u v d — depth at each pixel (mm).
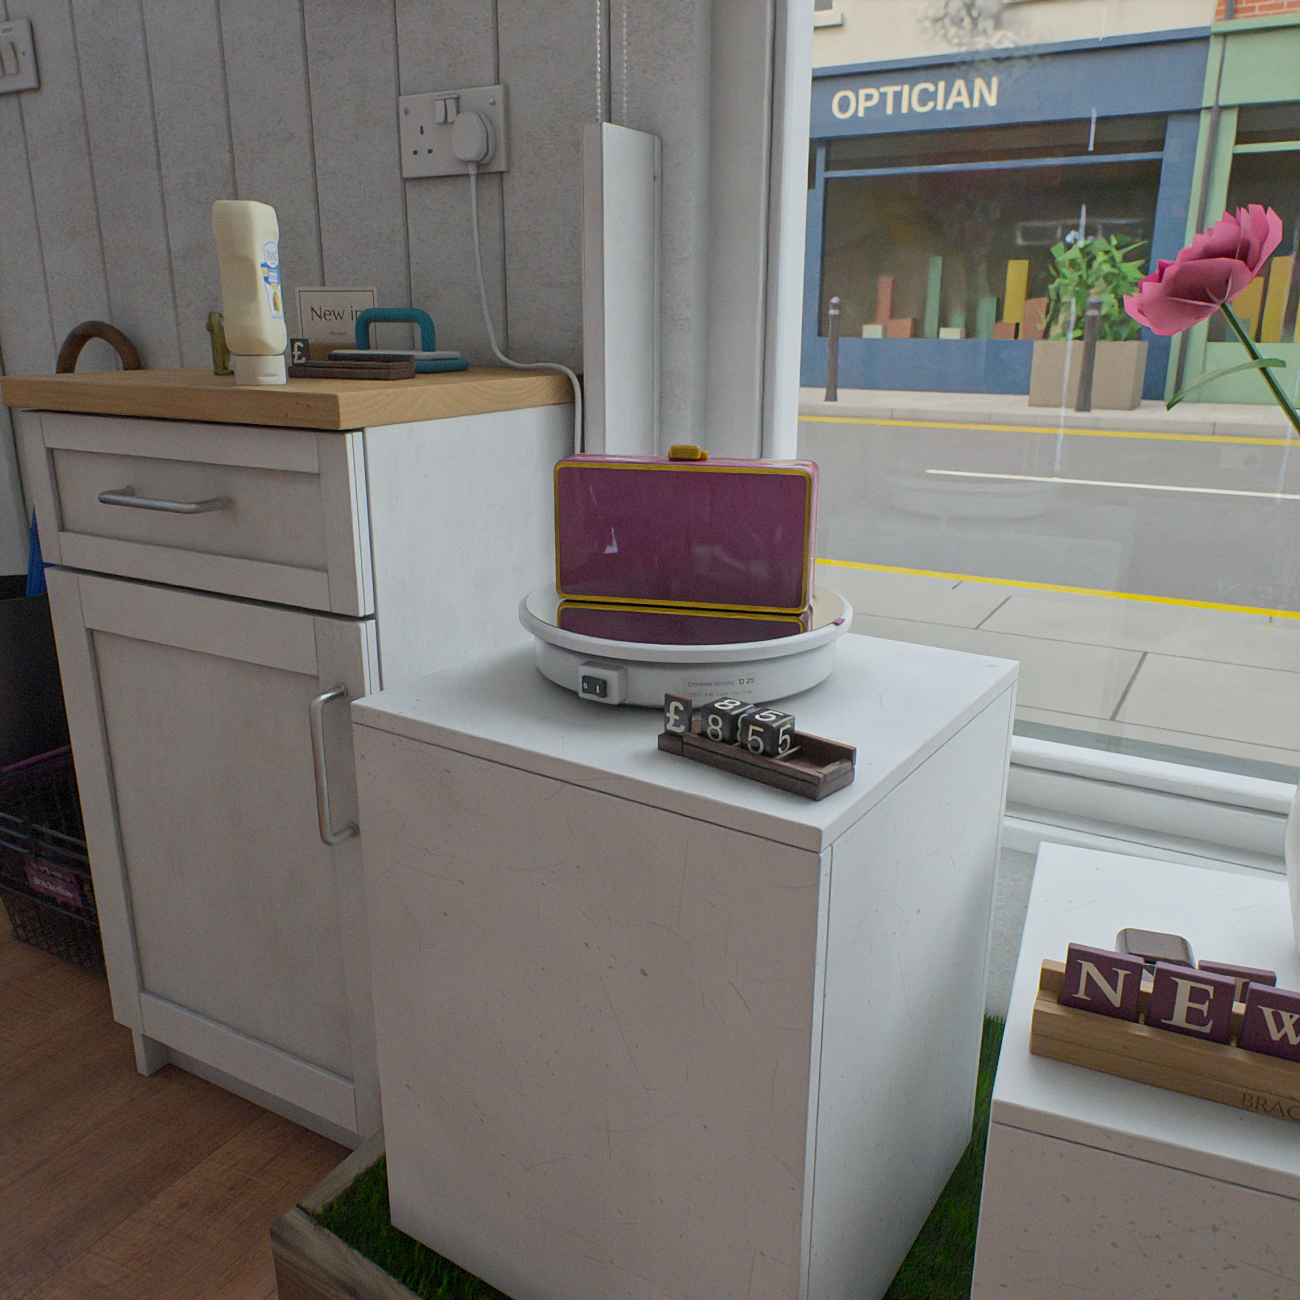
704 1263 721
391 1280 862
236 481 974
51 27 1529
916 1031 805
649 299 1167
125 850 1202
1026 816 1131
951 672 851
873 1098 745
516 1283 838
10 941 1603
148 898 1203
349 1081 1103
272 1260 1066
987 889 910
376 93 1294
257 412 912
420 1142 863
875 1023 723
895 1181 823
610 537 822
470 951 776
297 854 1060
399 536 956
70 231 1613
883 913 700
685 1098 695
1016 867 1144
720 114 1137
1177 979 616
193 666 1066
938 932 811
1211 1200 581
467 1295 848
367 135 1315
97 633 1129
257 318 929
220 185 1449
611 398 1130
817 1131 664
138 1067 1324
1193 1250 592
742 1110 672
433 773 753
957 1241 914
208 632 1031
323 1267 876
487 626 1082
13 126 1617
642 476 804
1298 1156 573
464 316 1311
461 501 1021
